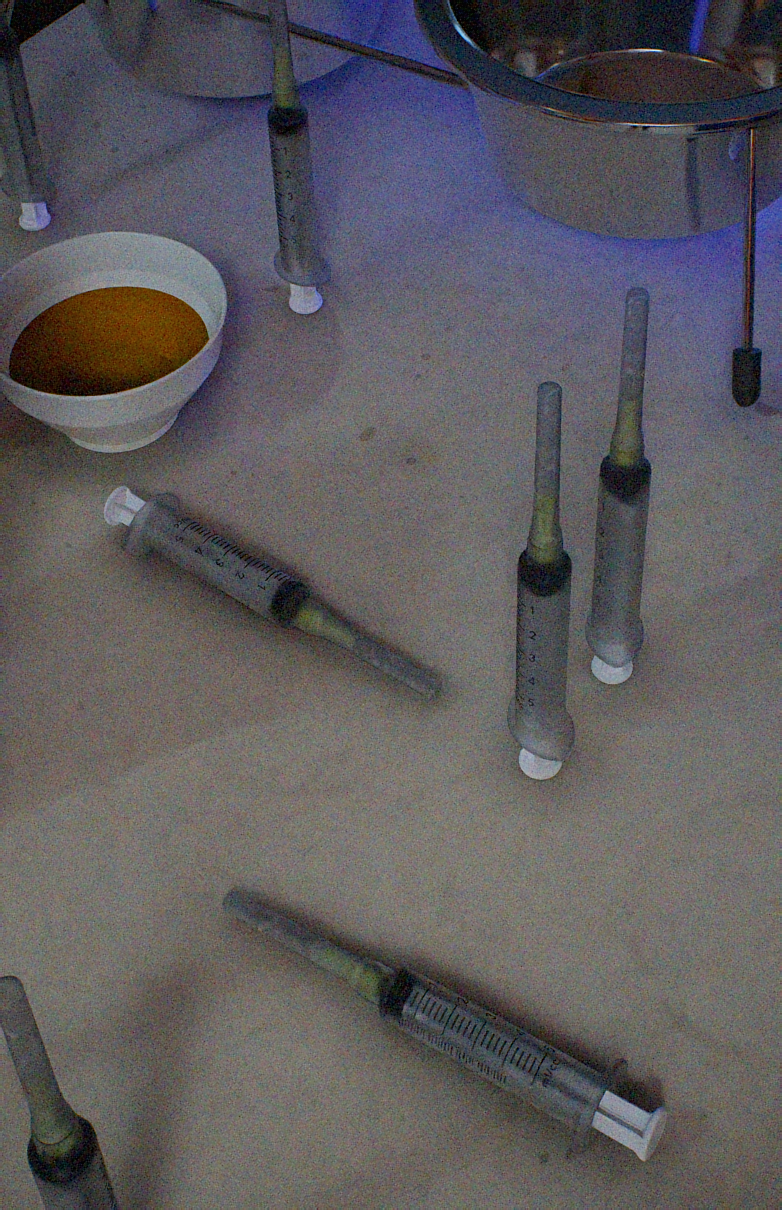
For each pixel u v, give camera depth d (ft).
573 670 1.678
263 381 1.981
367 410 1.941
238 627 1.732
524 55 2.168
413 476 1.868
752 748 1.608
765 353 1.980
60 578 1.787
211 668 1.698
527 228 2.156
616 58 2.220
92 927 1.506
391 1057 1.413
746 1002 1.434
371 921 1.500
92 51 2.476
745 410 1.917
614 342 2.004
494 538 1.801
